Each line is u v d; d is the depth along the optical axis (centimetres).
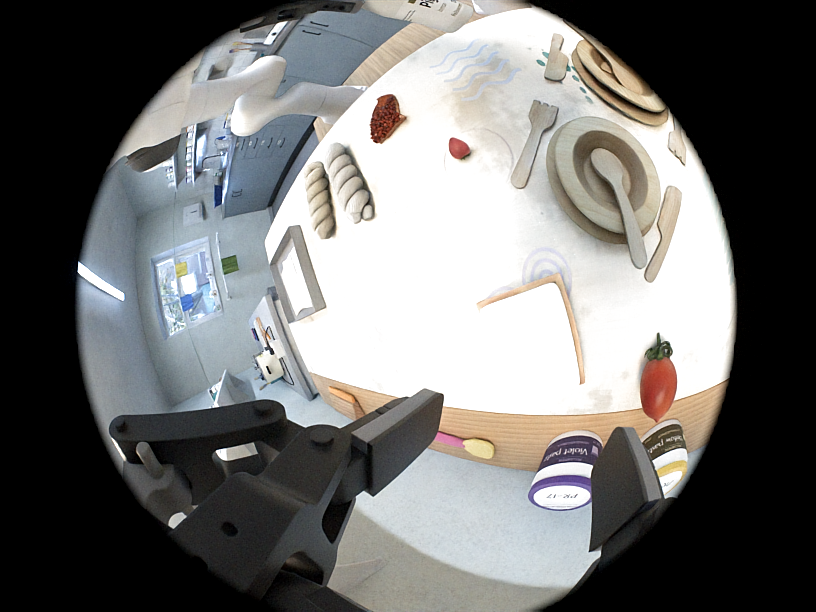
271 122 111.8
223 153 140.9
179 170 106.9
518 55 8.3
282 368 106.5
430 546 19.0
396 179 27.5
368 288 39.3
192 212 169.3
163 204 127.4
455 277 27.3
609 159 9.0
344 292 45.0
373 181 30.2
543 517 16.6
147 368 101.3
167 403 122.0
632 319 13.5
